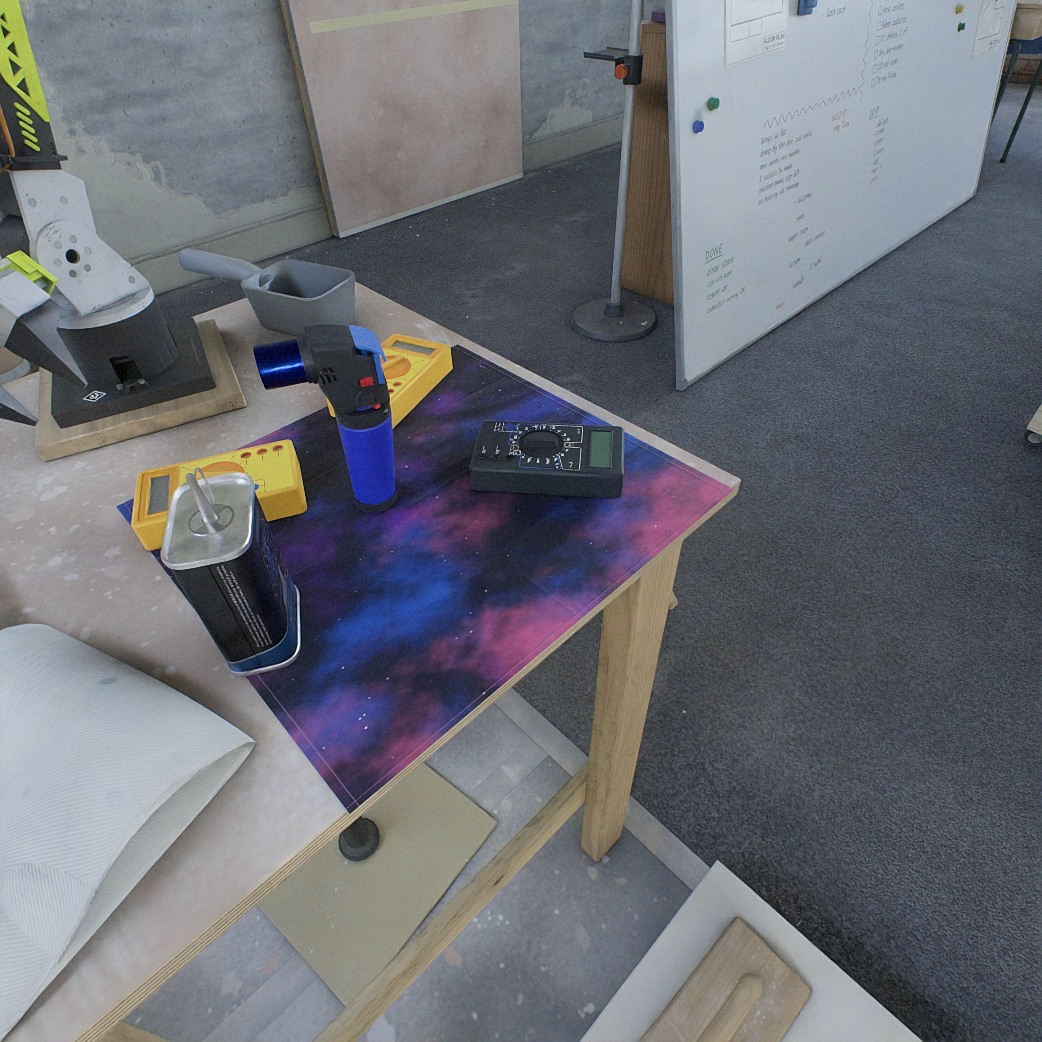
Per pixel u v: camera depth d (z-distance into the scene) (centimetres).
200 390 63.8
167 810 35.7
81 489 56.4
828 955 95.7
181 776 34.1
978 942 96.3
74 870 31.5
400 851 107.0
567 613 44.8
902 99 239.0
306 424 62.3
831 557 152.3
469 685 40.9
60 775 33.7
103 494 55.8
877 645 134.3
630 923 99.2
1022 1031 88.7
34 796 33.8
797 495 168.3
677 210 174.3
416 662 42.3
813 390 203.1
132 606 46.6
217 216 273.6
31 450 60.8
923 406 195.0
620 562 48.0
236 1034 90.9
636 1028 81.4
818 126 207.3
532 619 44.5
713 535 158.8
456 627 44.2
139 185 249.1
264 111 266.6
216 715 38.8
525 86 348.0
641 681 72.3
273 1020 92.0
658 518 51.3
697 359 205.0
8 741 36.1
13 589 48.2
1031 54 482.9
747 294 212.1
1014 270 260.4
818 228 229.0
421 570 48.1
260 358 42.0
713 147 176.0
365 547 50.0
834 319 235.9
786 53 183.8
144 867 33.7
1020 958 94.7
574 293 258.5
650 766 117.2
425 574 47.8
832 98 207.4
